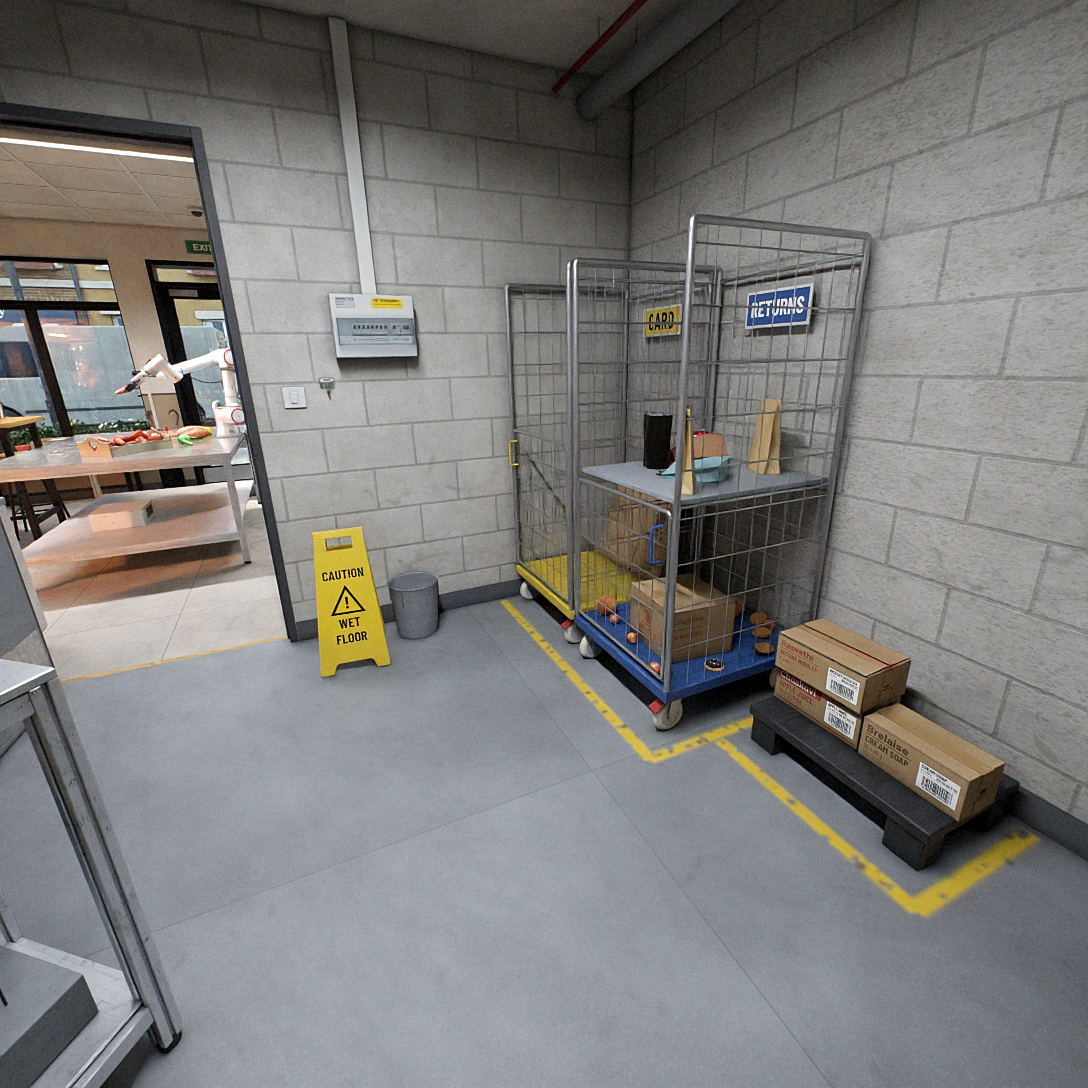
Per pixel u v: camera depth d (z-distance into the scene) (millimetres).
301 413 2357
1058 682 1408
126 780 1762
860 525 1848
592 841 1500
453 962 1205
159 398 5675
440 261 2421
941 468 1586
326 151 2134
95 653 2556
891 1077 998
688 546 2718
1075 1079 989
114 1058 949
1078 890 1333
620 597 2542
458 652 2491
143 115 1888
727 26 2027
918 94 1492
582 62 2178
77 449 3722
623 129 2598
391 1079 1011
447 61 2220
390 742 1910
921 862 1379
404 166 2260
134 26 1818
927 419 1600
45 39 1743
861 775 1522
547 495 2982
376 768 1789
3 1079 855
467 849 1484
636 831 1528
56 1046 928
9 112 1752
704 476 1870
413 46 2158
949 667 1653
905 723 1533
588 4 1969
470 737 1926
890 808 1418
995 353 1422
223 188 2034
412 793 1681
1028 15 1263
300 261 2200
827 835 1501
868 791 1471
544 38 2171
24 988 943
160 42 1855
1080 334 1266
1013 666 1496
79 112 1818
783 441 2087
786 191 1909
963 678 1620
